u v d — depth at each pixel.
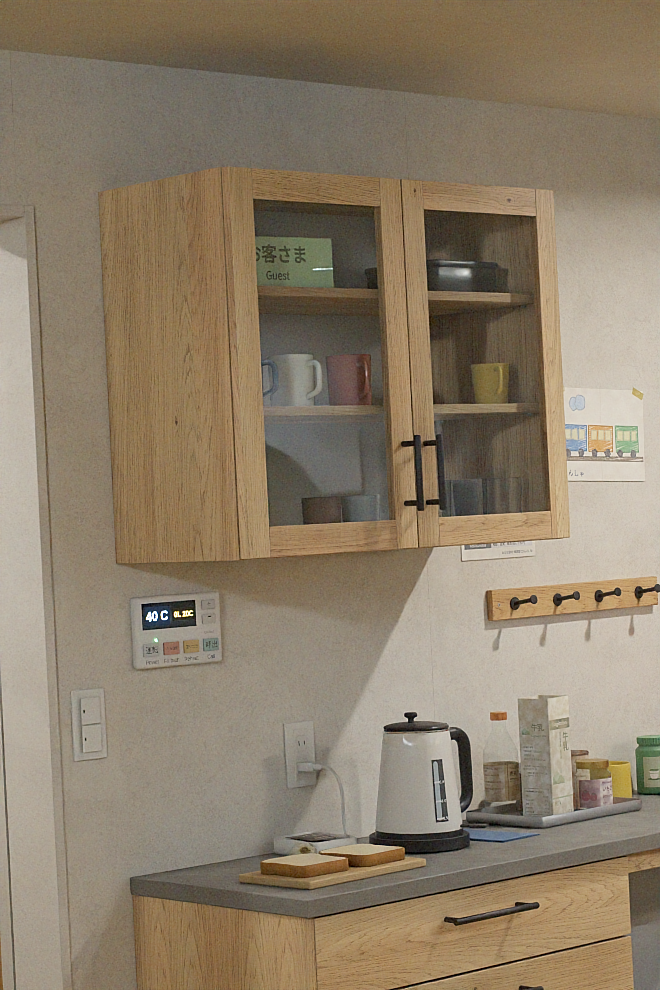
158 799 4.326
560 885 4.350
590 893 4.402
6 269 4.210
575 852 4.362
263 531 4.047
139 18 3.952
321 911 3.955
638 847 4.475
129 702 4.291
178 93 4.409
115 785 4.264
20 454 4.199
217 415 4.063
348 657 4.640
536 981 4.301
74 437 4.230
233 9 3.917
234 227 4.027
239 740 4.455
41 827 4.193
